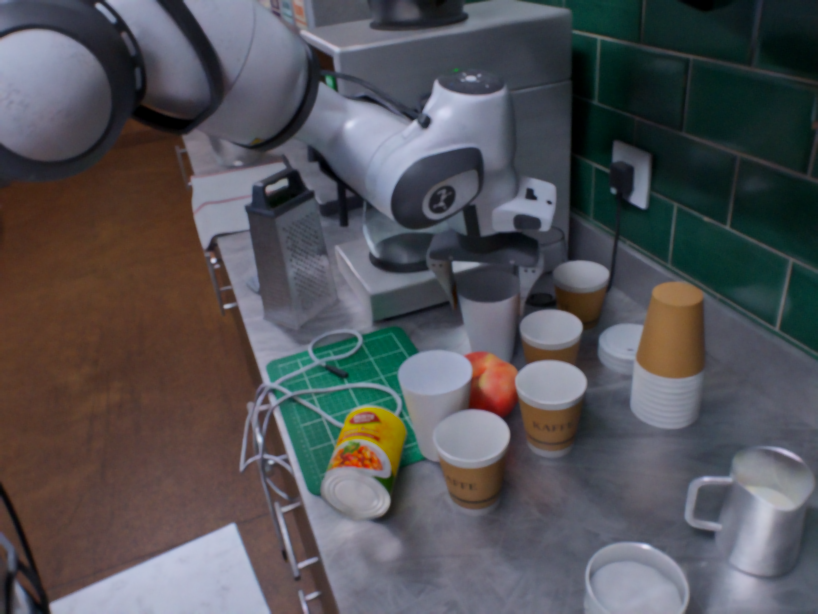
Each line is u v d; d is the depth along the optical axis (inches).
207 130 20.60
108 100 15.06
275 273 42.49
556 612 25.00
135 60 16.39
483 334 36.67
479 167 27.28
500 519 28.96
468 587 26.25
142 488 82.80
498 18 38.13
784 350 32.34
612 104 40.81
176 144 212.96
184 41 17.84
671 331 30.51
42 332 118.18
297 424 35.42
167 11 17.35
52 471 86.96
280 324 44.33
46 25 13.81
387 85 36.57
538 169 42.37
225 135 20.82
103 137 15.28
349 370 39.14
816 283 30.36
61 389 102.65
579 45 42.40
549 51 39.13
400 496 30.60
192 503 79.88
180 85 18.57
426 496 30.46
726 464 30.45
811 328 31.26
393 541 28.48
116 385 102.22
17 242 155.00
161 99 18.94
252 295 48.27
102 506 80.81
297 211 41.61
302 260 42.69
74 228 159.22
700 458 30.91
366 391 37.29
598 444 32.28
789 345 32.38
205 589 31.90
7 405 100.36
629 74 38.65
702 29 32.77
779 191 30.97
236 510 78.29
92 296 128.25
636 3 36.60
